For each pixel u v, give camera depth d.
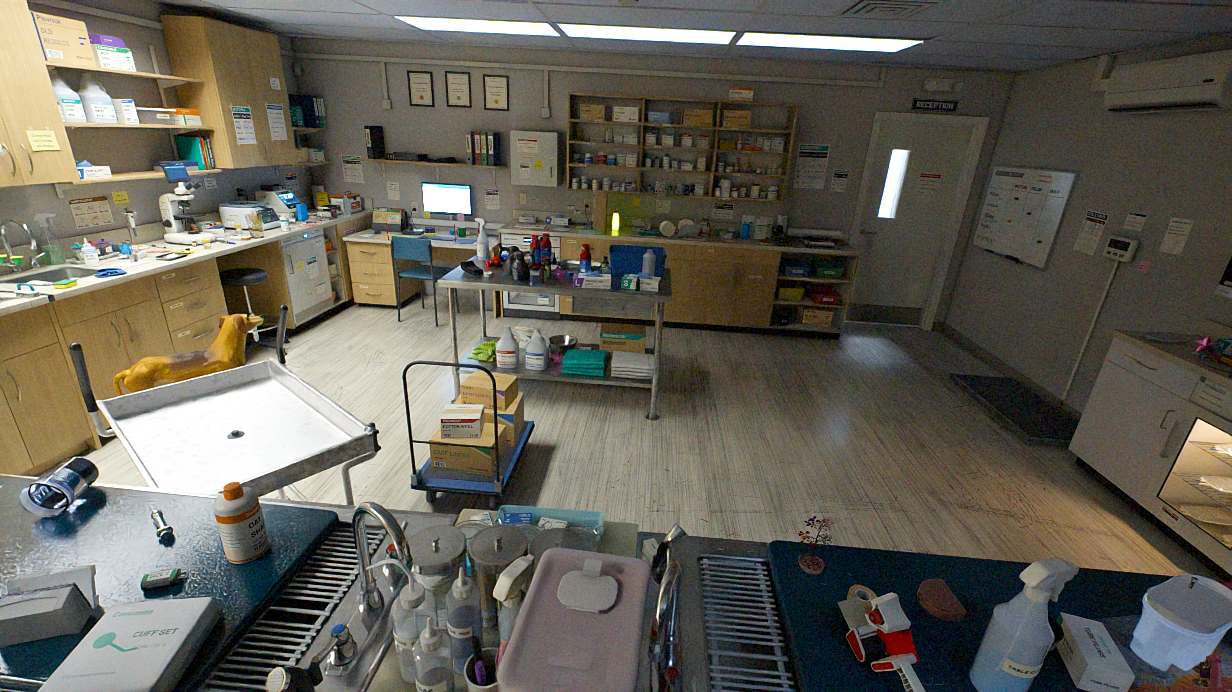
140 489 1.389
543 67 5.192
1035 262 4.504
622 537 1.318
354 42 5.250
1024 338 4.592
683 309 5.368
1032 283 4.544
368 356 4.468
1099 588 1.204
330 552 1.226
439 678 0.851
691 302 5.337
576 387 4.132
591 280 3.431
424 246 4.921
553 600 0.836
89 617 1.004
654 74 5.148
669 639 0.973
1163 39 3.338
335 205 5.405
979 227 5.319
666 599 0.825
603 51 5.110
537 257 3.750
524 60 5.204
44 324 2.752
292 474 1.769
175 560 1.141
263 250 4.471
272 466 1.868
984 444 3.647
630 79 5.200
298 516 1.286
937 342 5.531
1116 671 0.940
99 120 3.356
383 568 1.156
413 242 4.930
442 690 0.863
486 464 2.751
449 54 5.231
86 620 0.991
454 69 5.276
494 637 1.042
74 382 2.917
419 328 5.133
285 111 4.804
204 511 1.285
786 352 5.048
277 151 4.741
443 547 1.012
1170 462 2.771
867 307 5.924
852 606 1.047
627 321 5.538
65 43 3.089
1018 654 0.892
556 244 5.231
